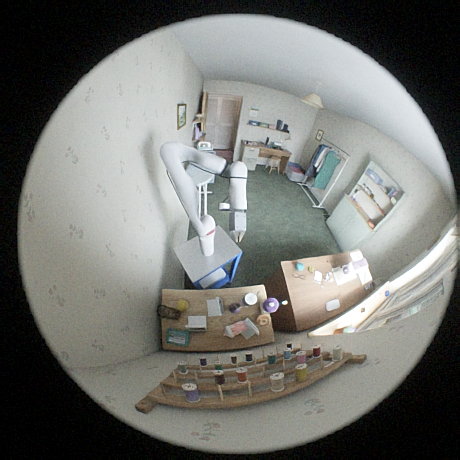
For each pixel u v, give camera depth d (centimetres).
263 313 73.0
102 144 22.1
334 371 14.7
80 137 11.0
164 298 73.2
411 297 29.0
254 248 202.1
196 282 84.2
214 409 9.6
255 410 9.1
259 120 275.9
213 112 320.8
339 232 226.1
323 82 65.9
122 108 22.7
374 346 13.8
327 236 243.1
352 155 188.2
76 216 18.1
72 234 16.7
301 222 254.0
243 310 77.3
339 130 197.3
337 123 193.6
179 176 51.6
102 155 24.2
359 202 195.2
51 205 8.0
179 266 145.1
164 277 93.4
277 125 281.0
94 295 22.4
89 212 23.7
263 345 67.8
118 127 26.5
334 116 191.9
